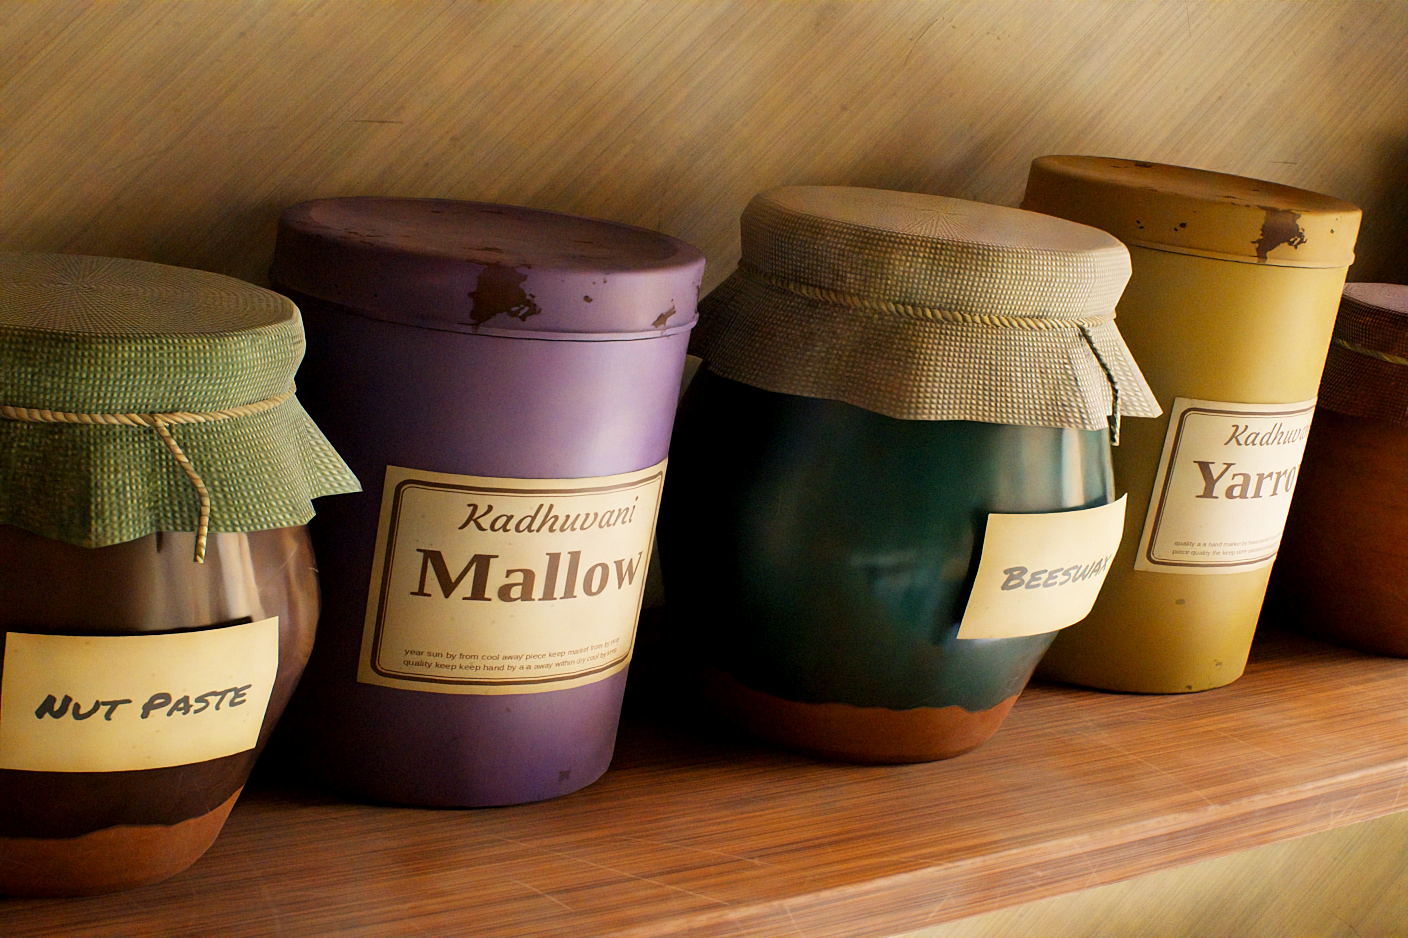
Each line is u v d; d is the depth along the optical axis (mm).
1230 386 703
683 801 604
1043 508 618
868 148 747
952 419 599
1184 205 686
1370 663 793
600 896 542
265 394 491
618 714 614
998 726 669
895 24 736
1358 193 905
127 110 595
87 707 469
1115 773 661
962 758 659
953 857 589
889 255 598
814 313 610
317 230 552
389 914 518
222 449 478
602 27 672
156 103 599
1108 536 636
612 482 569
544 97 669
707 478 628
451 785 577
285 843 548
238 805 565
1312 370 720
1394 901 1114
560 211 686
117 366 460
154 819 500
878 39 734
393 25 632
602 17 671
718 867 566
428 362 544
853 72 733
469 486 553
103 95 589
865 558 610
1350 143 891
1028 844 603
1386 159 908
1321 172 886
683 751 639
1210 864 1004
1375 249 923
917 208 642
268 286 638
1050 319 611
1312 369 720
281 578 499
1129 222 693
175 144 606
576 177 685
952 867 585
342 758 576
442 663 566
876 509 607
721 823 593
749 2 700
